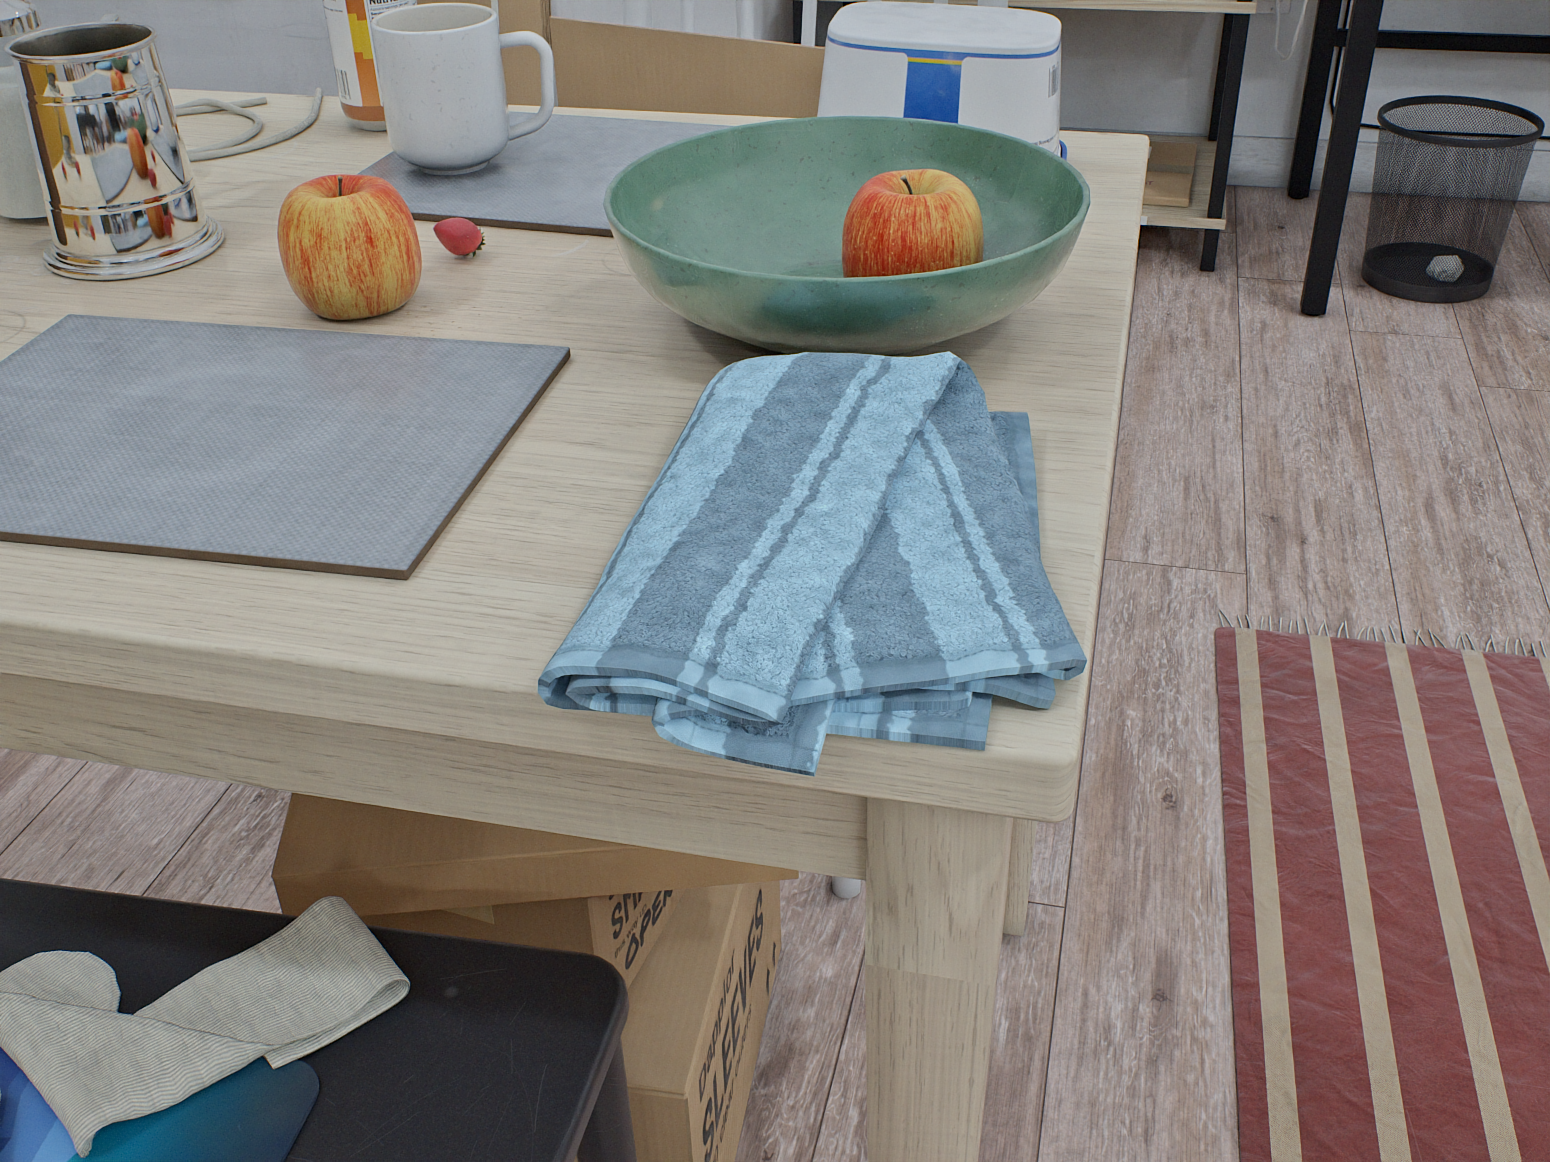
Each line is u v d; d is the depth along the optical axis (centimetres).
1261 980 138.1
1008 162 85.6
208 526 64.8
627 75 130.3
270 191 102.6
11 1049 76.8
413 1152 72.6
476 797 65.2
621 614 54.6
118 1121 74.2
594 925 100.4
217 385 76.3
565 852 95.7
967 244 78.3
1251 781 160.7
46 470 69.3
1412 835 153.3
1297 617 186.3
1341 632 183.5
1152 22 304.1
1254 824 155.2
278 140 111.3
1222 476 215.5
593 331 82.1
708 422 65.2
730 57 124.6
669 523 59.5
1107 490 66.8
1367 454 219.7
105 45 91.2
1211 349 250.4
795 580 55.4
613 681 52.6
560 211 96.2
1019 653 53.8
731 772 55.5
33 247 94.9
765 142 89.1
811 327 71.0
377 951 81.3
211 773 68.5
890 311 70.1
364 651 57.9
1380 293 267.7
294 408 74.0
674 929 113.3
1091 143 106.7
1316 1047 131.8
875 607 55.3
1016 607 56.0
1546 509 205.9
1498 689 172.7
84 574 63.0
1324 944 141.5
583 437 72.0
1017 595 56.7
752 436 63.8
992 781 52.8
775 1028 135.6
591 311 84.4
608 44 129.7
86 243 89.5
